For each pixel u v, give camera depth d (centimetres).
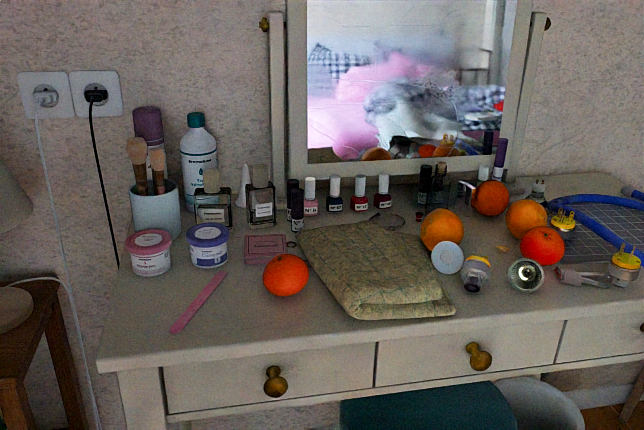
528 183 114.0
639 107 116.9
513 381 130.4
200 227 83.4
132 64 93.2
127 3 88.9
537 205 88.9
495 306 74.8
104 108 94.6
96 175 100.4
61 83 91.5
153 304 73.5
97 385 121.3
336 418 140.6
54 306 104.2
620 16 106.8
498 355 80.5
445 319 71.9
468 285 76.7
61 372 111.1
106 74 92.2
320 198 105.0
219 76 96.9
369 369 76.6
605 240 82.8
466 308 74.2
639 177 125.3
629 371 155.3
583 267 84.5
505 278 81.2
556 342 81.7
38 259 105.5
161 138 93.0
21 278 106.5
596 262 85.6
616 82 113.1
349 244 82.6
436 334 72.2
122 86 94.5
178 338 67.3
